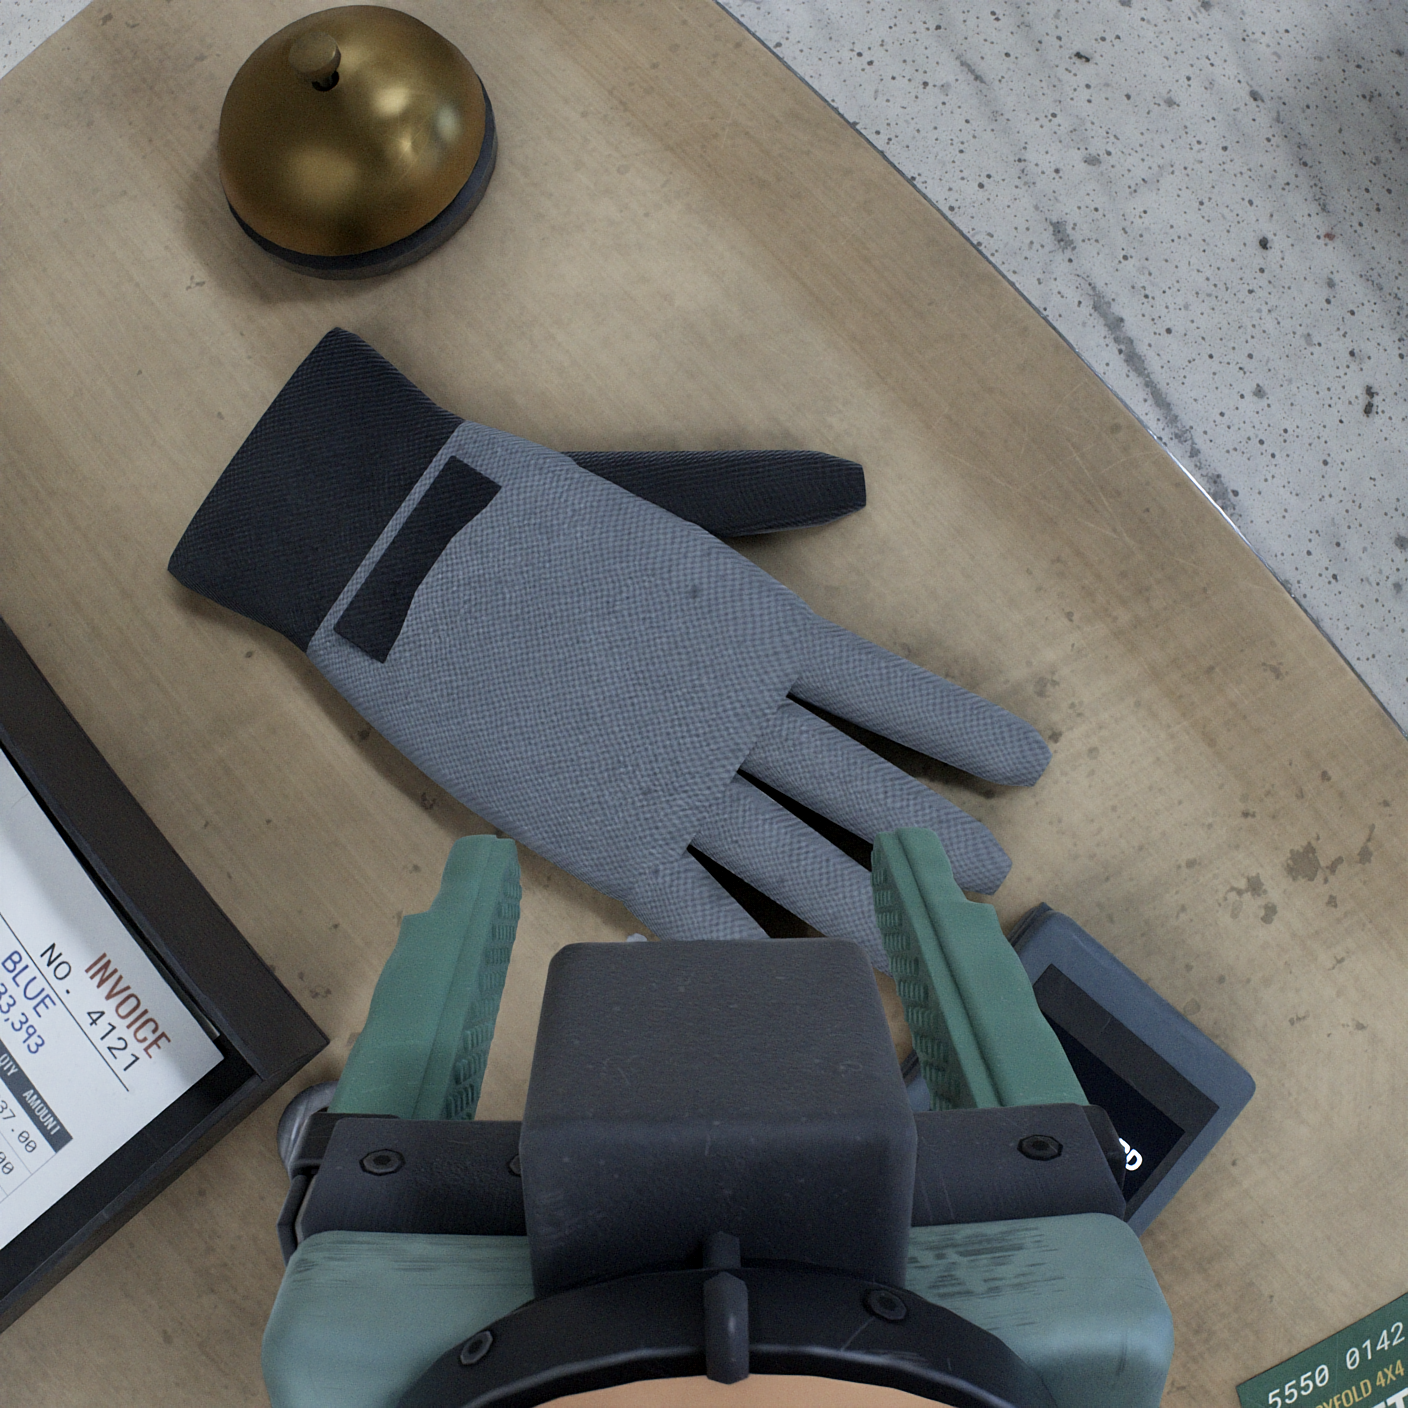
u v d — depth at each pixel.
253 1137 0.377
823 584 0.393
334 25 0.361
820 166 0.405
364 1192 0.131
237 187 0.370
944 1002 0.188
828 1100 0.109
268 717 0.388
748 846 0.368
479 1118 0.378
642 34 0.410
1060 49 1.417
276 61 0.359
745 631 0.371
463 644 0.368
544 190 0.404
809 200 0.404
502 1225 0.126
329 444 0.380
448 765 0.368
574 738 0.365
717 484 0.379
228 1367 0.369
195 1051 0.373
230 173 0.369
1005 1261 0.118
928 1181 0.132
